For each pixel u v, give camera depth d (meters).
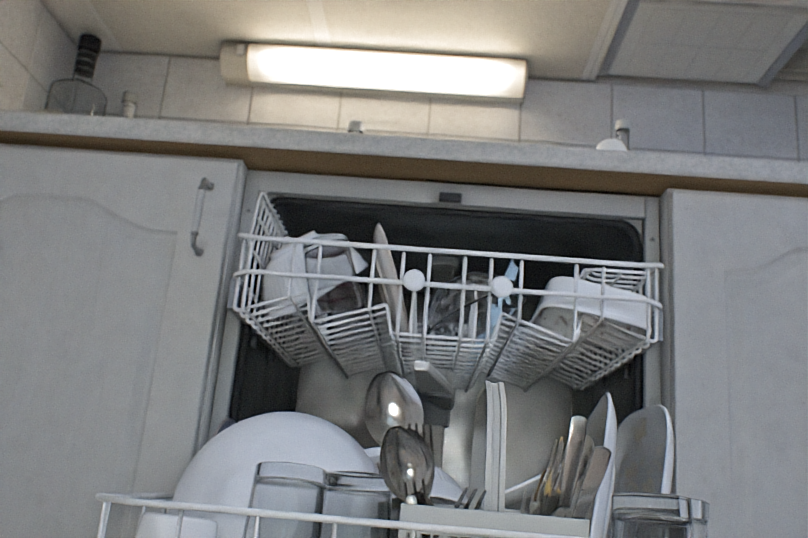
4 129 1.077
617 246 1.191
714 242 1.036
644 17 1.540
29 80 1.620
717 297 1.015
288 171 1.137
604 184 1.088
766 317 1.007
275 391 1.332
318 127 1.759
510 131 1.744
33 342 1.019
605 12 1.526
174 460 0.973
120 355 1.011
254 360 1.157
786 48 1.598
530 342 1.018
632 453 0.909
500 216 1.109
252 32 1.697
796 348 0.995
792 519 0.938
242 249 0.906
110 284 1.038
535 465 1.506
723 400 0.979
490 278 0.871
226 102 1.780
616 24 1.559
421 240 1.268
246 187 1.124
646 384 1.033
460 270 1.418
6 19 1.521
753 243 1.035
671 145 1.726
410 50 1.714
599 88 1.769
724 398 0.979
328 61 1.718
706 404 0.978
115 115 1.777
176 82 1.797
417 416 0.758
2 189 1.080
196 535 0.584
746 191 1.071
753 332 1.002
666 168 1.035
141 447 0.978
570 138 1.736
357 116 1.762
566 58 1.694
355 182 1.122
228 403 1.041
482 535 0.542
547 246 1.245
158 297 1.036
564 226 1.149
